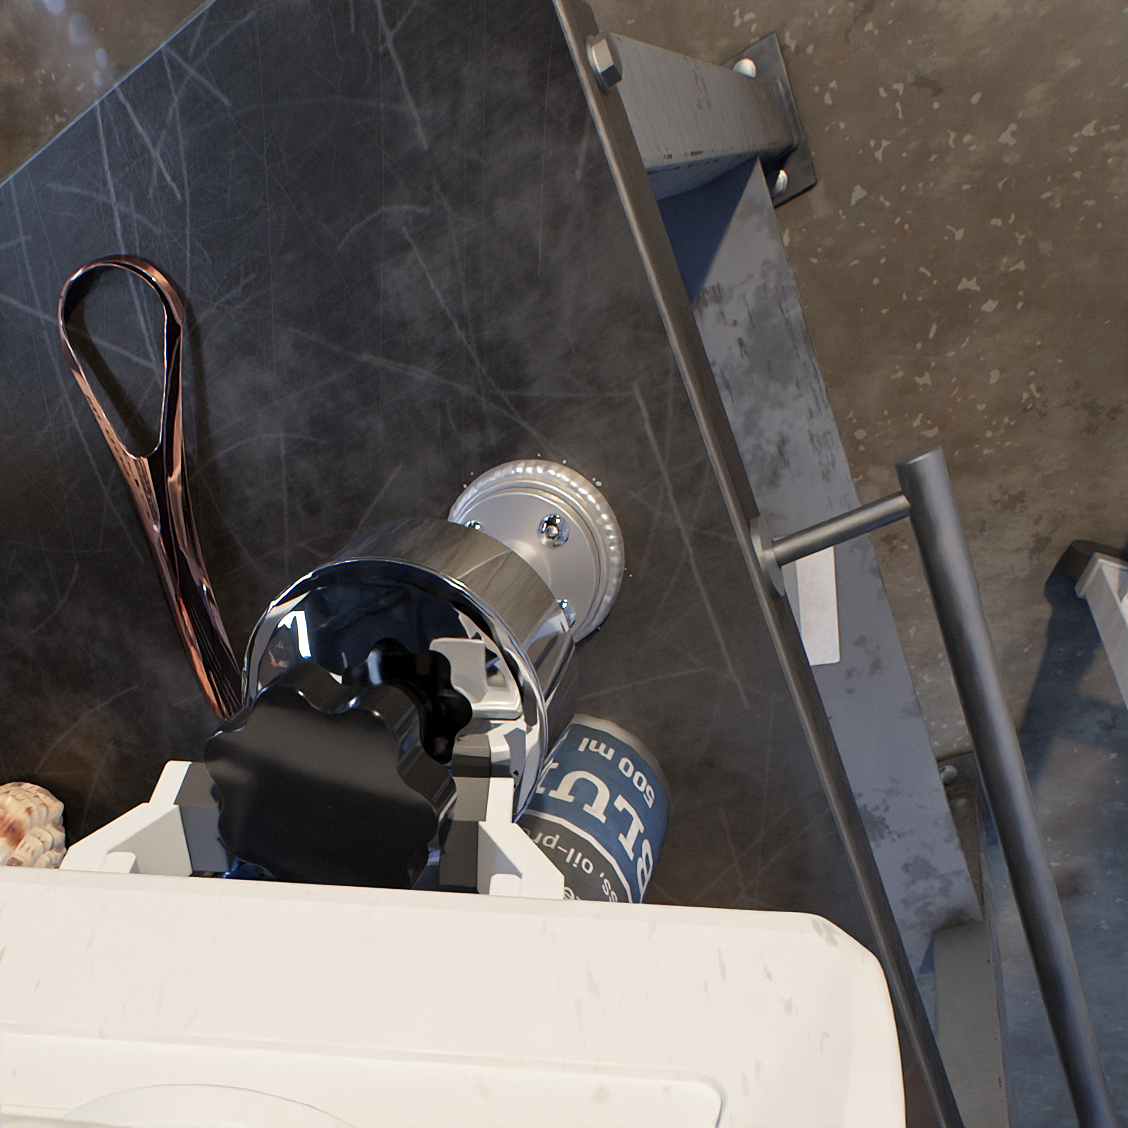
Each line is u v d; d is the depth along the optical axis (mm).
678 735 360
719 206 809
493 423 325
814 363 844
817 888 374
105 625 407
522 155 286
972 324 1042
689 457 313
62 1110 167
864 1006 175
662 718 358
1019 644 1182
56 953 189
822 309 1073
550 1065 173
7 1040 179
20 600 413
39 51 1166
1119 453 1061
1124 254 980
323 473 349
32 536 396
